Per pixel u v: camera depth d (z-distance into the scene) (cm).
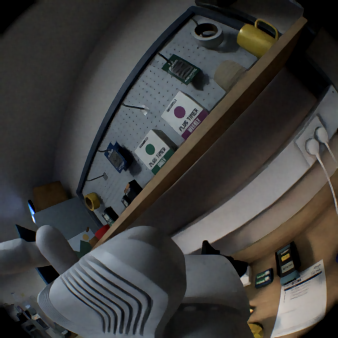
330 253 12.3
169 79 43.3
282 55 13.5
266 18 19.2
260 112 35.8
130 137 56.3
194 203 53.7
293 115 30.1
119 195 67.4
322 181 27.6
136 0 38.6
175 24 33.6
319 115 18.3
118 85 58.3
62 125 93.7
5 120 43.2
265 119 35.6
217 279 7.9
